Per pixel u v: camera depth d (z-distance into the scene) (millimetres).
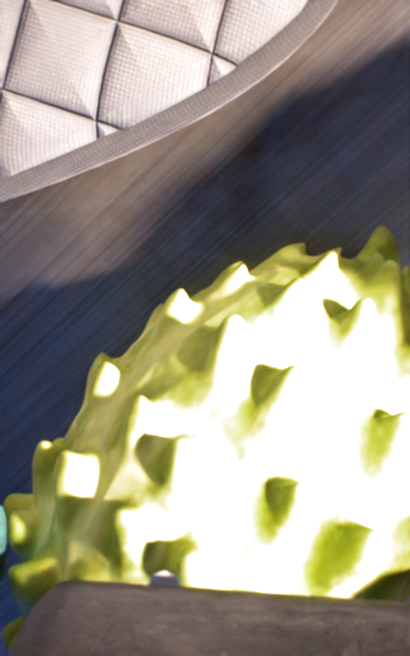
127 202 205
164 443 129
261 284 148
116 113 179
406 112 192
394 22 189
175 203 203
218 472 124
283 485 122
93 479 134
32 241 210
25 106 177
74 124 180
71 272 210
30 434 220
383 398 134
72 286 211
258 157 198
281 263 159
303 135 196
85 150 186
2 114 178
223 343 131
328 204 198
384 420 129
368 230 198
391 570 132
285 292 140
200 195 202
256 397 127
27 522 145
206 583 119
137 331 210
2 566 143
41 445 146
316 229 199
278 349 133
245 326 132
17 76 176
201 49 172
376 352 137
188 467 123
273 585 123
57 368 215
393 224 197
